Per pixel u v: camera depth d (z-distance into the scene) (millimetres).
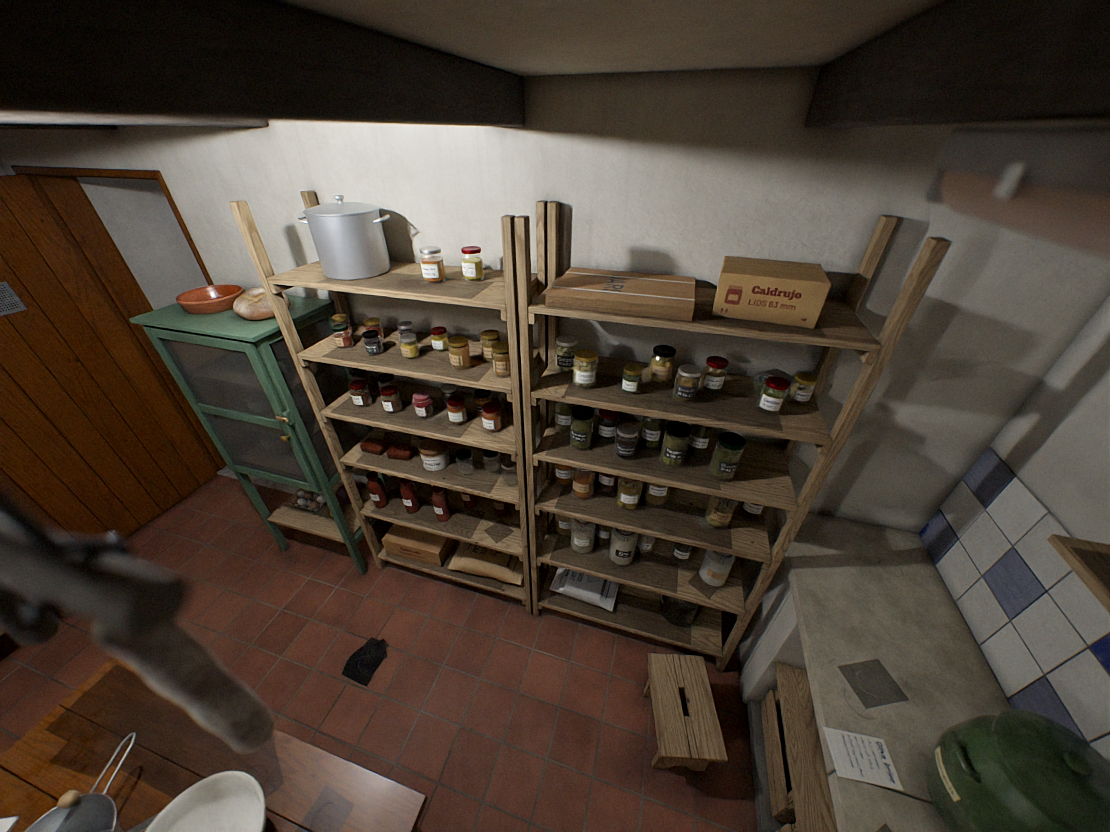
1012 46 364
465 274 1389
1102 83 275
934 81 481
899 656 1250
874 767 1031
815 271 1086
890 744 1070
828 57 886
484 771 1674
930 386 1329
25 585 230
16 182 1949
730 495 1374
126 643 340
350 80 616
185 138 1620
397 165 1436
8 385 2037
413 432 1668
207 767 1078
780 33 671
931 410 1369
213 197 1737
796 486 1686
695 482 1419
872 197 1111
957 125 991
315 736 1771
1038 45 335
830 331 1057
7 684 1937
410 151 1397
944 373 1296
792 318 1073
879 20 592
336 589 2339
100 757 1095
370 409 1792
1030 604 1140
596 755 1717
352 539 2258
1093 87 281
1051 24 326
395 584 2366
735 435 1381
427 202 1478
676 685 1667
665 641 1976
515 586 2204
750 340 1415
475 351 1635
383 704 1870
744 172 1162
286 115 532
